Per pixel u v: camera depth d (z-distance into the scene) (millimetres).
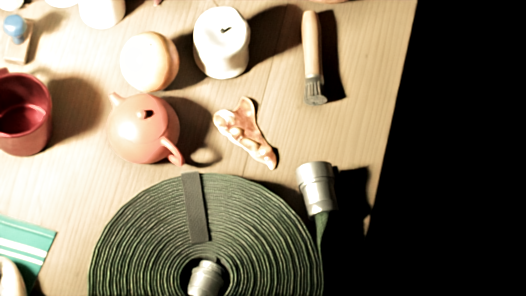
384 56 1829
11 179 1748
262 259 1662
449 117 2678
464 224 2589
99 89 1801
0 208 1732
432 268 2553
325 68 1820
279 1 1860
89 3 1787
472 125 2672
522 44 2746
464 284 2541
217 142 1774
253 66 1819
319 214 1698
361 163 1766
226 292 1693
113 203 1738
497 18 2769
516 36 2753
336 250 1718
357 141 1778
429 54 2733
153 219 1683
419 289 2536
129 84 1805
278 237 1715
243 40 1754
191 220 1677
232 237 1674
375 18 1852
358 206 1742
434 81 2709
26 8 1848
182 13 1849
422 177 2626
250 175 1756
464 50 2738
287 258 1664
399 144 2653
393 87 1811
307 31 1815
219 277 1659
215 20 1768
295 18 1850
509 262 2561
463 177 2628
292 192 1748
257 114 1791
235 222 1683
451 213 2598
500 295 2535
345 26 1846
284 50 1830
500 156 2647
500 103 2692
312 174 1707
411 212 2597
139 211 1684
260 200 1694
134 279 1651
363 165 1765
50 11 1847
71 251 1711
